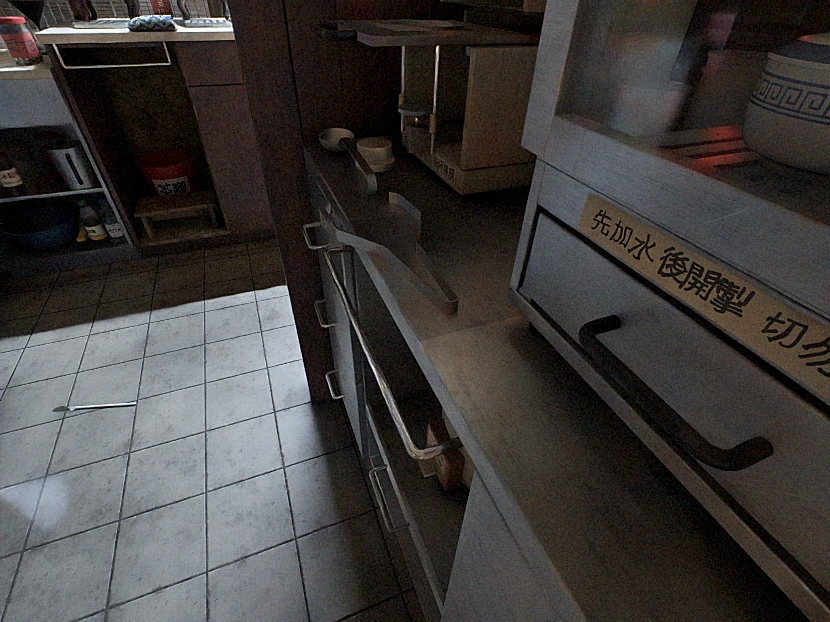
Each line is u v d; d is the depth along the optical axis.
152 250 1.925
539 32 0.725
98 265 1.880
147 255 1.930
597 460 0.286
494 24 0.701
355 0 0.715
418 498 0.752
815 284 0.149
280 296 1.733
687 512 0.259
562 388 0.336
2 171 1.530
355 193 0.629
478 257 0.492
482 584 0.356
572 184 0.277
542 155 0.272
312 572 0.933
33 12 1.507
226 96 1.623
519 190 0.654
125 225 1.812
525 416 0.313
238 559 0.949
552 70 0.247
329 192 0.643
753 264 0.167
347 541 0.986
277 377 1.384
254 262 1.933
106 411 1.259
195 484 1.086
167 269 1.869
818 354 0.167
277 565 0.942
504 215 0.582
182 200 1.914
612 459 0.286
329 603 0.887
